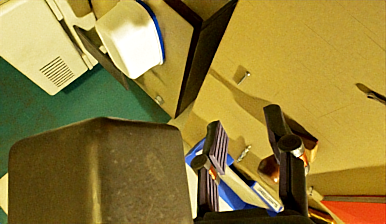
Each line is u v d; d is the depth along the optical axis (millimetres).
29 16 446
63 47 576
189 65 437
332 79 176
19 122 713
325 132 225
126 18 350
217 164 160
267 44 199
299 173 118
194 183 729
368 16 128
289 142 128
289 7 160
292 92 220
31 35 480
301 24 162
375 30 131
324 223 385
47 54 551
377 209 233
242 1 186
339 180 266
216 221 98
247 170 496
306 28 162
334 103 191
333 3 137
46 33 506
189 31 327
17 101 733
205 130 512
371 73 150
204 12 339
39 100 744
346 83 170
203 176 142
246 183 535
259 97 266
